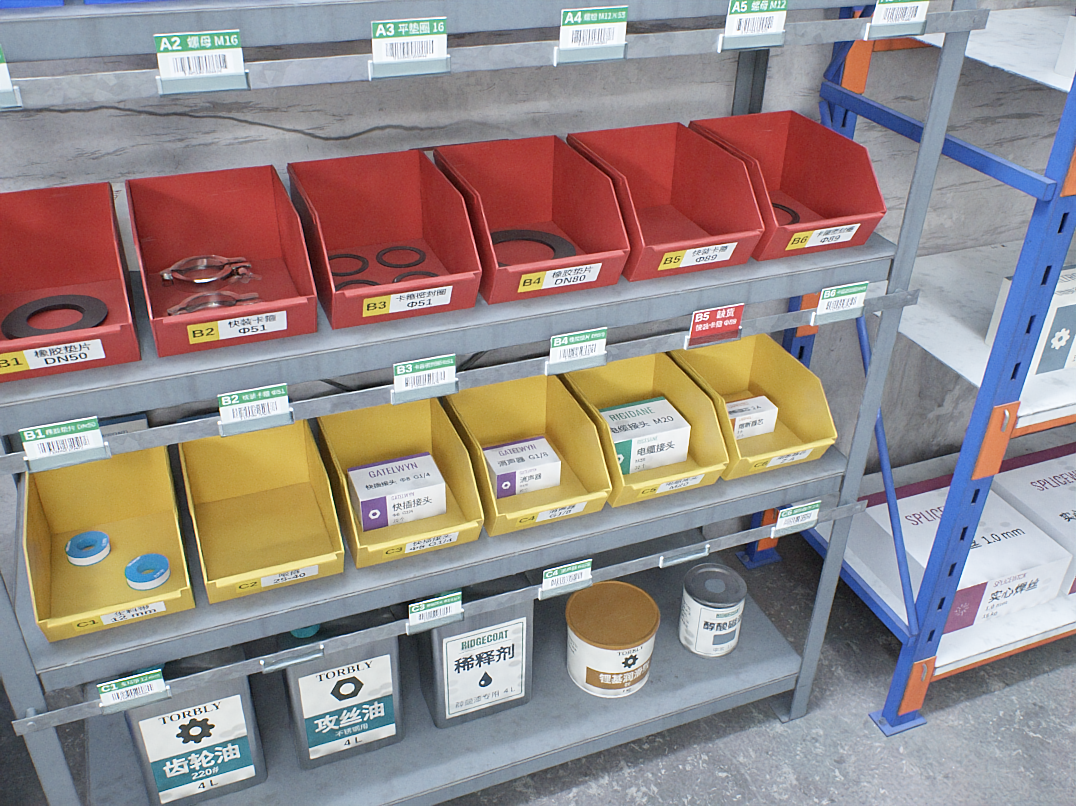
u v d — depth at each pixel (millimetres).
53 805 1291
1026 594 1874
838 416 2185
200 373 1068
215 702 1449
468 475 1371
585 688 1739
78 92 865
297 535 1393
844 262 1338
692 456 1567
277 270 1269
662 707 1718
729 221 1342
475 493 1354
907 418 2275
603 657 1679
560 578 1388
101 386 1040
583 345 1198
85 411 1042
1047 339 1555
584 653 1696
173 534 1389
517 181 1375
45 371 1049
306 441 1445
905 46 1657
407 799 1558
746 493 1503
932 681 1939
